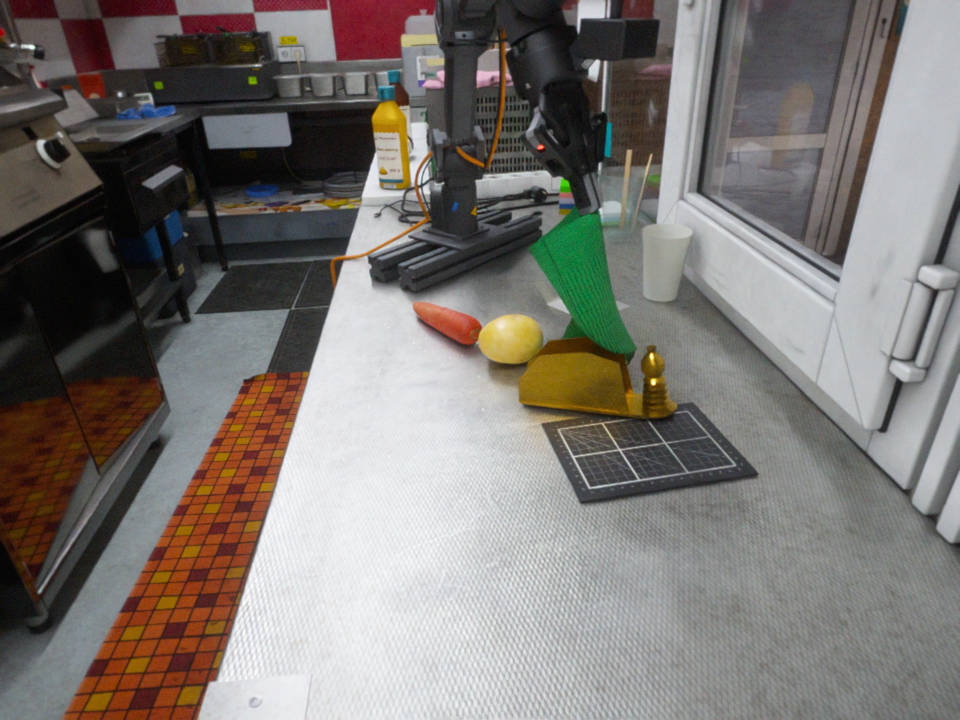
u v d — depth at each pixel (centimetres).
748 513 57.3
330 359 85.9
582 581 51.1
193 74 319.0
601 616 48.1
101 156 201.7
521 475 63.1
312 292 313.3
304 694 43.2
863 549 53.2
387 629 47.7
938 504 55.5
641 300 99.9
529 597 49.9
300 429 71.4
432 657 45.5
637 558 53.1
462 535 56.1
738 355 83.2
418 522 57.7
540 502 59.5
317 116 377.1
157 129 261.3
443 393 77.2
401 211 150.0
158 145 223.1
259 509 175.1
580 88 65.9
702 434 67.5
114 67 356.0
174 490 184.1
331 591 51.1
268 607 49.9
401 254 111.0
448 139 107.0
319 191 368.6
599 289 67.5
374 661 45.4
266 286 322.4
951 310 52.0
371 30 358.4
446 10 84.5
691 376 78.9
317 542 55.9
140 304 249.9
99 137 226.6
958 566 51.2
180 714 123.8
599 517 57.5
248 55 345.9
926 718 40.5
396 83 195.0
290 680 44.2
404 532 56.6
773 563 52.1
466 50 94.0
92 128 231.1
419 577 52.0
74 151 165.3
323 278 329.8
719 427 69.2
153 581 153.6
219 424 213.7
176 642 138.3
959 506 51.8
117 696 127.5
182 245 310.7
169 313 291.1
